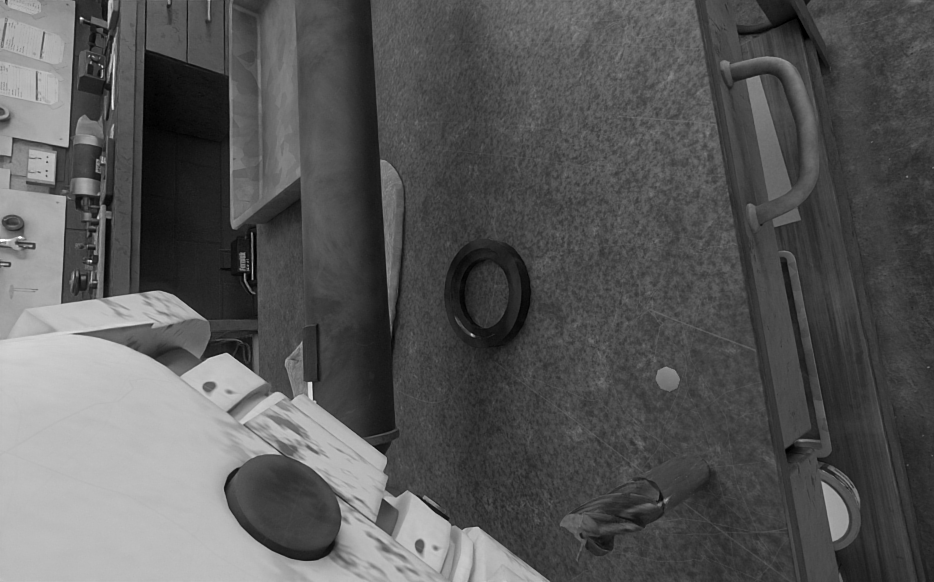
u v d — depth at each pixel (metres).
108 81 1.710
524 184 0.293
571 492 0.258
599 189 0.253
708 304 0.210
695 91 0.218
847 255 0.717
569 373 0.263
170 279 2.173
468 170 0.332
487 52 0.323
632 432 0.234
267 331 0.606
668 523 0.219
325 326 0.263
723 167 0.208
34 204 1.872
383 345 0.275
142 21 1.680
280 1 0.612
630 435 0.234
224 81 1.878
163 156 2.235
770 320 0.315
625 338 0.239
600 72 0.256
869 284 0.817
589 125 0.260
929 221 0.765
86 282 1.544
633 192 0.239
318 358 0.262
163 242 2.176
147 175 2.176
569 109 0.270
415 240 0.376
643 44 0.238
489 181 0.316
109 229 1.587
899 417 0.782
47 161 1.905
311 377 0.261
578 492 0.255
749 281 0.222
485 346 0.299
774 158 0.791
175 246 2.209
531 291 0.285
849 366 0.708
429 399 0.354
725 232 0.206
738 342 0.200
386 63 0.419
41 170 1.885
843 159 0.851
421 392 0.362
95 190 1.658
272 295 0.599
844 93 0.854
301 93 0.291
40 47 1.967
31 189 1.887
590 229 0.256
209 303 2.266
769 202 0.313
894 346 0.790
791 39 0.781
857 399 0.700
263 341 0.615
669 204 0.225
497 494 0.299
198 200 2.309
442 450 0.340
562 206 0.271
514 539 0.287
